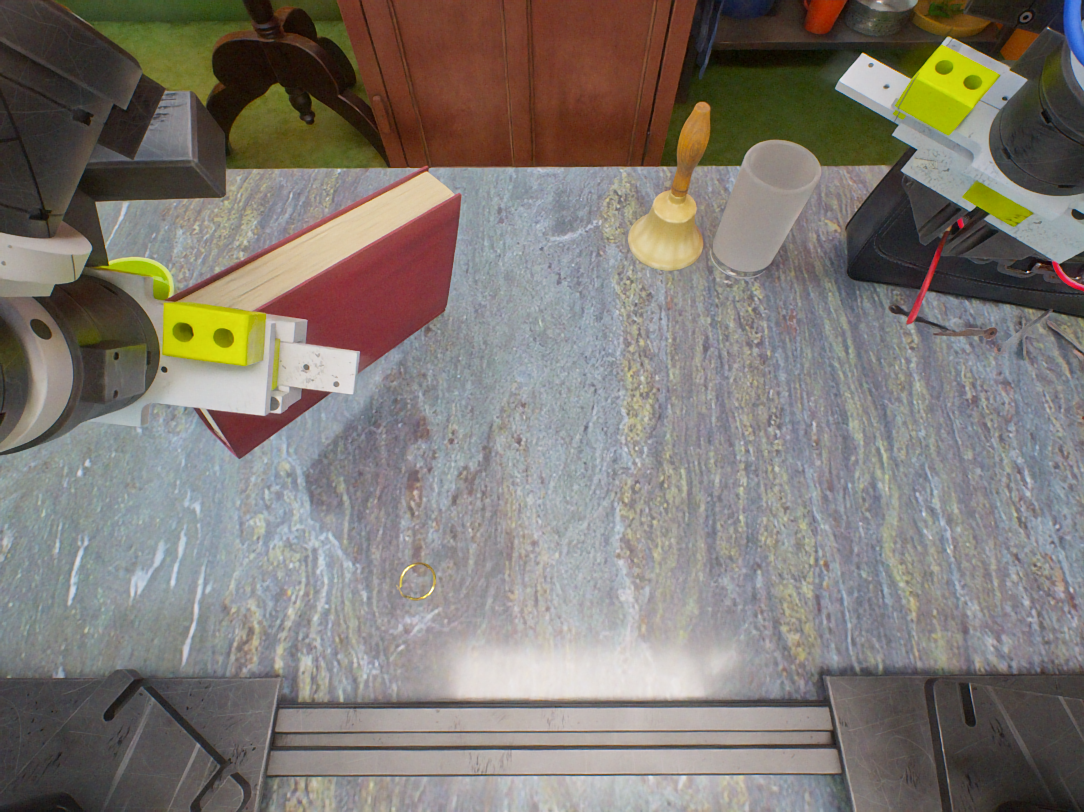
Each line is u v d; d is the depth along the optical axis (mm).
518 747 350
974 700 346
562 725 354
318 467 476
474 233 595
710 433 489
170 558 442
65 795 324
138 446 485
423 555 442
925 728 348
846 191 620
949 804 324
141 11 2003
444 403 503
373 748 350
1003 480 468
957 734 338
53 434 172
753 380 512
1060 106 208
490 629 417
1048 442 483
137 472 475
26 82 108
